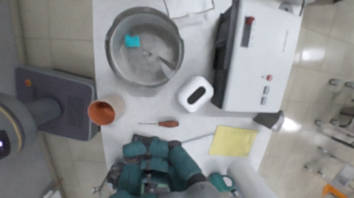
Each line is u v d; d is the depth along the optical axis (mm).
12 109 447
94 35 314
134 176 166
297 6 359
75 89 770
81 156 1218
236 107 322
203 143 459
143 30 325
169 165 201
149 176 218
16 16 777
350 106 1580
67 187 1313
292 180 1859
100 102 349
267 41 282
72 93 774
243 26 264
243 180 423
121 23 264
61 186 1292
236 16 263
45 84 733
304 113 1457
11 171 796
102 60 335
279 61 301
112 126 394
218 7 334
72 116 817
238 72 295
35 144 1007
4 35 726
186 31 343
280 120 389
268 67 302
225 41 291
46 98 721
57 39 898
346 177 1487
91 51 962
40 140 1054
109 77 350
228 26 277
